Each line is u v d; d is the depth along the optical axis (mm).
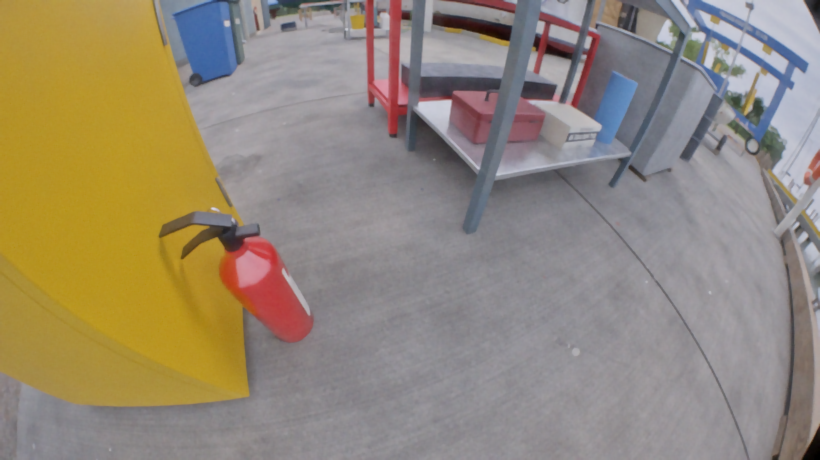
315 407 412
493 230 733
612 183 922
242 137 1114
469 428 390
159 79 263
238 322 446
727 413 233
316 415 401
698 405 298
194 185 385
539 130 698
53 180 90
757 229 835
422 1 588
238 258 316
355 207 781
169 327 230
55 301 80
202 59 1889
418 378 462
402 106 1002
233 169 924
